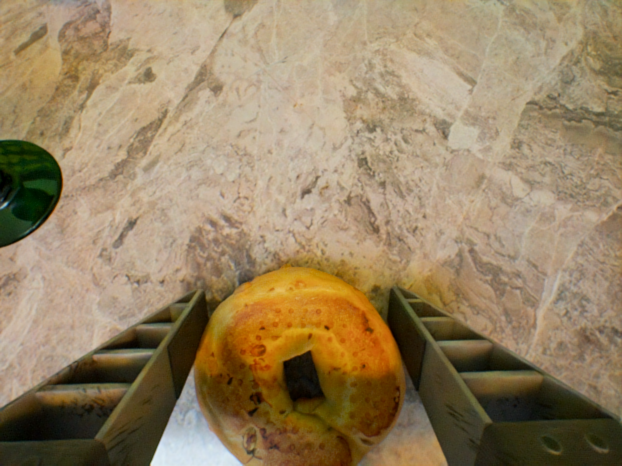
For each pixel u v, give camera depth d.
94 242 0.166
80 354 0.150
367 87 0.202
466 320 0.161
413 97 0.201
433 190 0.182
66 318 0.155
